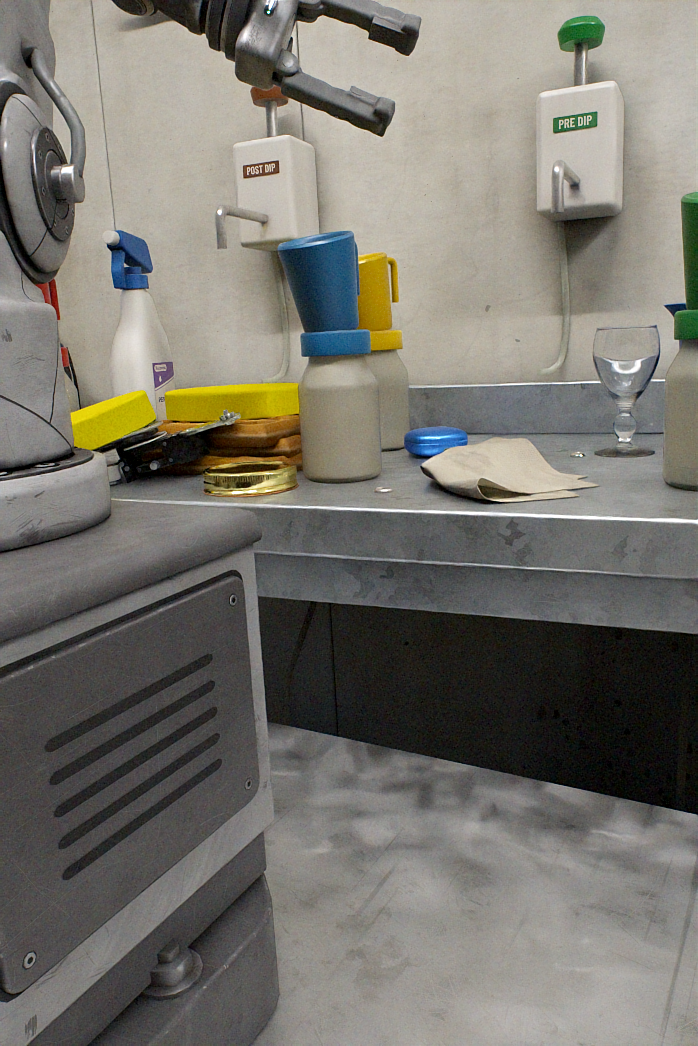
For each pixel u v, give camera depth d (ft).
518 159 3.052
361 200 3.320
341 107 2.242
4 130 1.045
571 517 1.769
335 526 1.998
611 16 2.836
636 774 3.370
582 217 2.937
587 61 2.775
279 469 2.220
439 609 1.989
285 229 3.213
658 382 2.971
